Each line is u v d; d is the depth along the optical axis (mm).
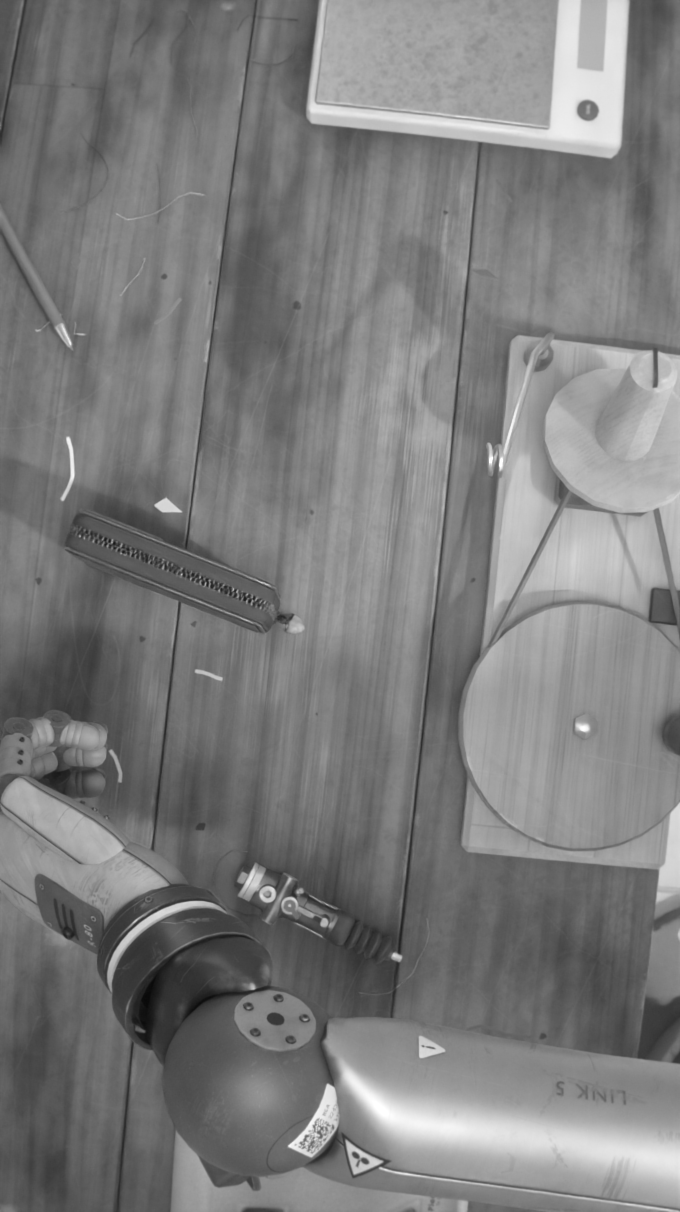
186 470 886
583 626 841
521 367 871
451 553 882
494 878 868
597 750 836
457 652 878
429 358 891
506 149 902
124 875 564
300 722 875
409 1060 496
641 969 864
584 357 871
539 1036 861
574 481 795
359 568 882
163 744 878
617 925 866
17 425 889
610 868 868
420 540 883
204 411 890
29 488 886
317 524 884
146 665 878
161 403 890
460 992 863
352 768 873
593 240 897
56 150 902
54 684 877
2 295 895
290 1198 838
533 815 833
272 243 897
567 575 861
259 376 891
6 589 881
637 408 752
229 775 873
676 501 864
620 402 760
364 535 883
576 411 812
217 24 908
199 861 869
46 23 909
